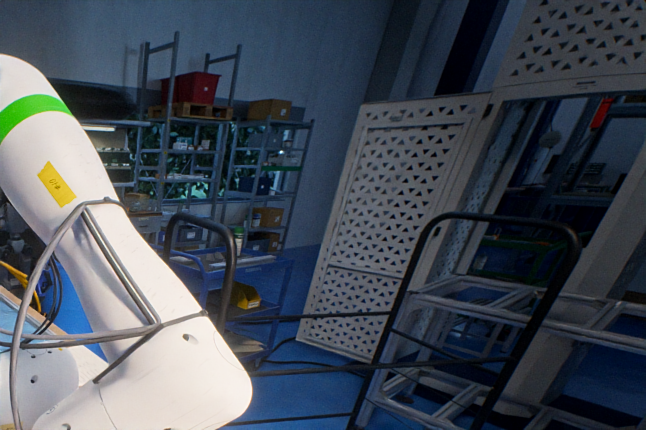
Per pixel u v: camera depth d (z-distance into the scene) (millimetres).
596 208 7880
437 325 2429
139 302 349
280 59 5554
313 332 3215
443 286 2138
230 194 5867
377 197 2688
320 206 7258
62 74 4204
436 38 7073
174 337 341
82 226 407
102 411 369
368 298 2867
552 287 1356
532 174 11838
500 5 6318
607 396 2745
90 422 375
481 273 3772
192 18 4687
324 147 6706
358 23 6026
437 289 2138
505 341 3559
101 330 384
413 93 7355
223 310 1201
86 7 4076
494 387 1527
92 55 4282
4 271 3610
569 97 2416
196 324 350
